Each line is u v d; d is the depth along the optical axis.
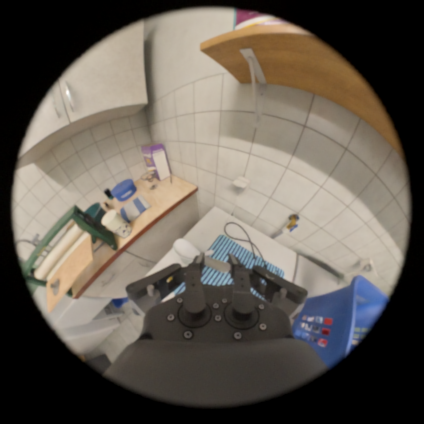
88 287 0.147
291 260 0.345
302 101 0.095
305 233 0.319
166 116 0.384
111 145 0.384
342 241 0.182
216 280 0.308
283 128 0.181
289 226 0.322
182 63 0.128
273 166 0.277
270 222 0.433
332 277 0.218
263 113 0.185
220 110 0.247
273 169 0.284
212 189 0.565
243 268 0.081
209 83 0.180
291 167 0.237
